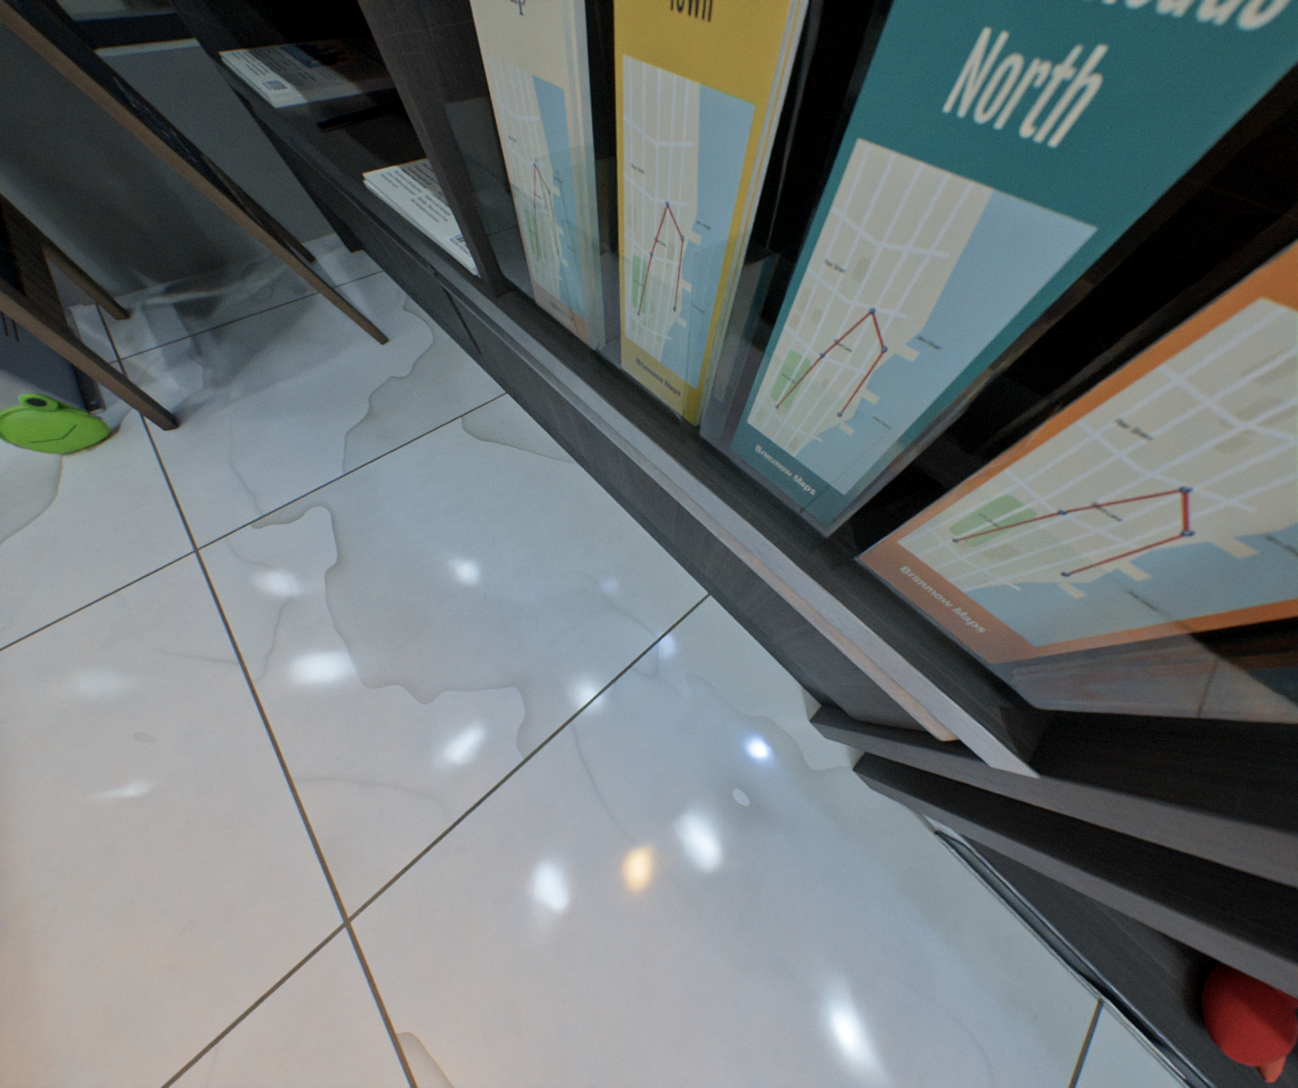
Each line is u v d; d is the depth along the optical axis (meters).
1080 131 0.093
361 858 0.380
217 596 0.499
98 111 0.643
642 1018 0.336
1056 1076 0.329
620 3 0.150
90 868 0.368
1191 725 0.144
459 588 0.517
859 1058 0.330
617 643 0.490
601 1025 0.333
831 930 0.368
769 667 0.484
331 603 0.500
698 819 0.406
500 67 0.211
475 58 0.235
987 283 0.121
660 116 0.164
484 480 0.603
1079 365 0.283
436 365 0.725
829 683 0.342
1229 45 0.075
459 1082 0.315
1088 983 0.284
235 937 0.350
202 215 0.787
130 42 0.646
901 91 0.111
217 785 0.403
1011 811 0.248
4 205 0.589
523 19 0.182
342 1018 0.329
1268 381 0.092
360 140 0.499
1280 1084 0.254
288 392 0.677
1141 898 0.171
